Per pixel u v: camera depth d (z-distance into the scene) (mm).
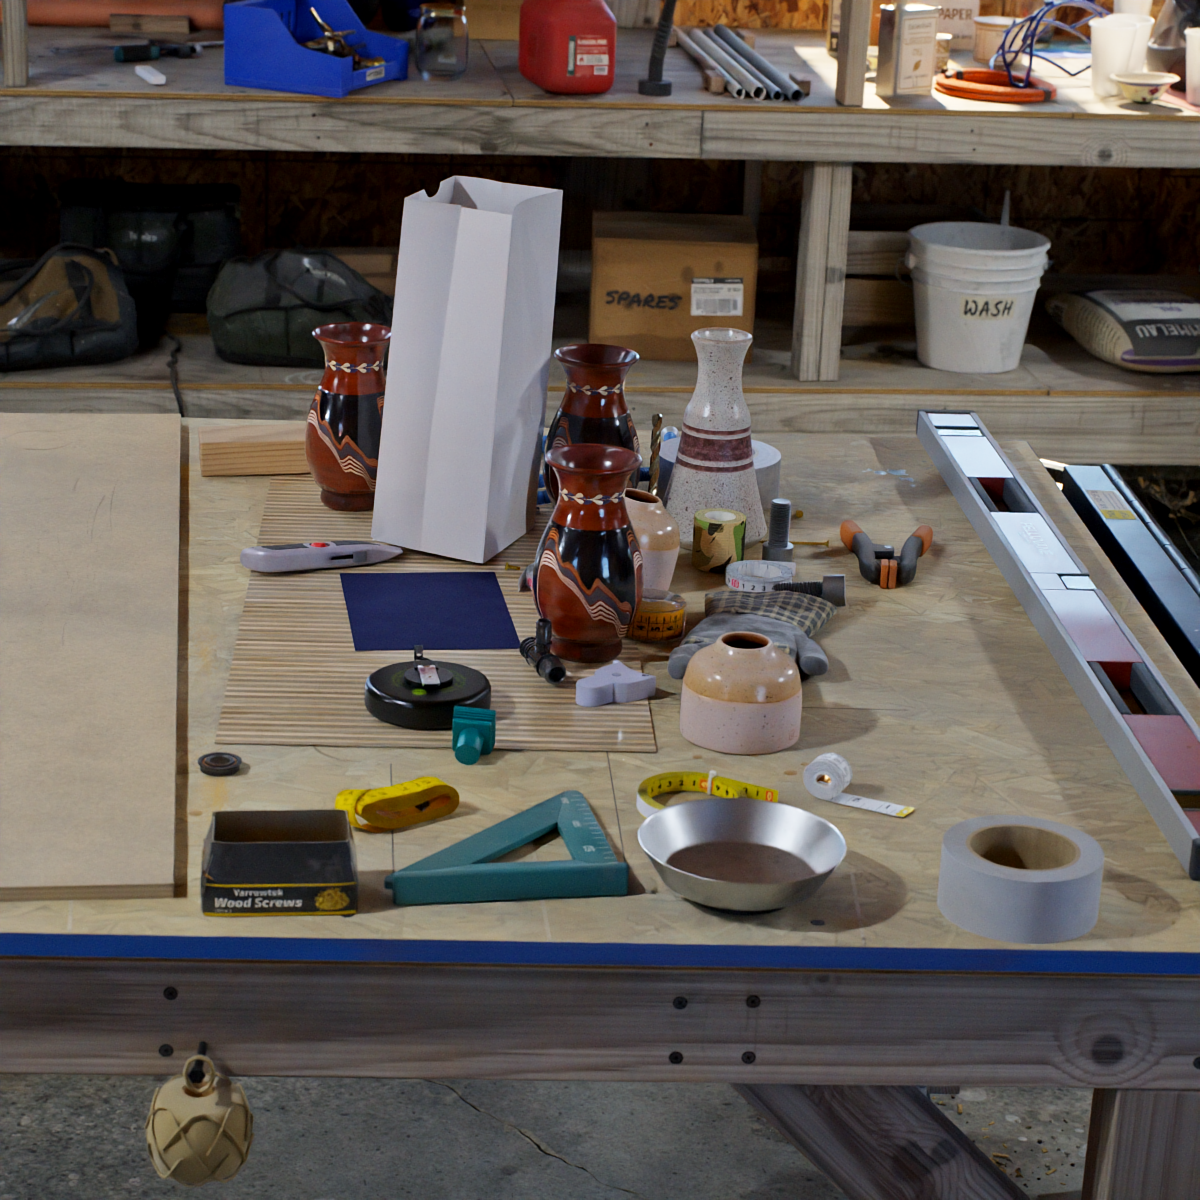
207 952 1914
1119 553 2927
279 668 2393
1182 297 5696
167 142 5002
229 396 5184
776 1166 3497
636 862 2053
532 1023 1962
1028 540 2736
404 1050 1964
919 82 5285
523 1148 3512
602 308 5433
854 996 1968
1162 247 6415
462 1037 1963
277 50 5010
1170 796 2136
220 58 5368
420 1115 3579
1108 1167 2026
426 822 2105
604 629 2414
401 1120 3565
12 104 4945
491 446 2633
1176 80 5282
